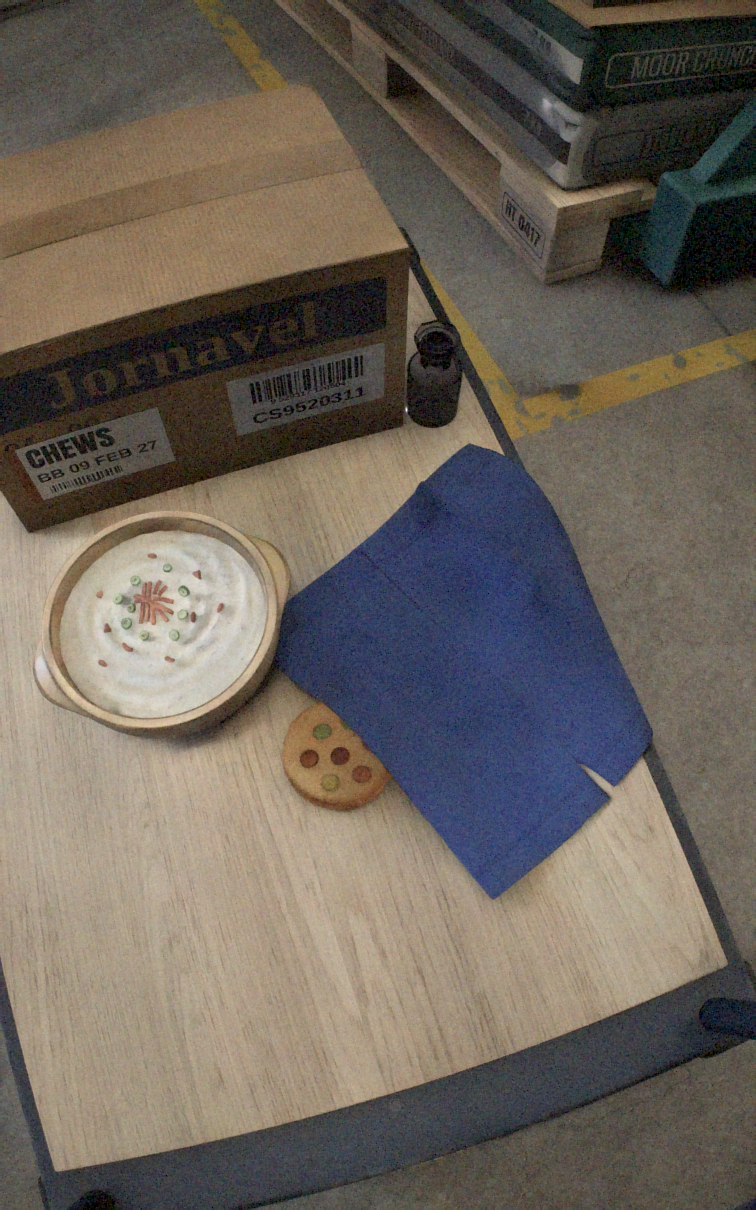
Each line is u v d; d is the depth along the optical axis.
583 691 0.674
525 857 0.615
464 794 0.635
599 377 1.083
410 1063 0.552
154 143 0.667
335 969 0.582
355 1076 0.547
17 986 0.567
